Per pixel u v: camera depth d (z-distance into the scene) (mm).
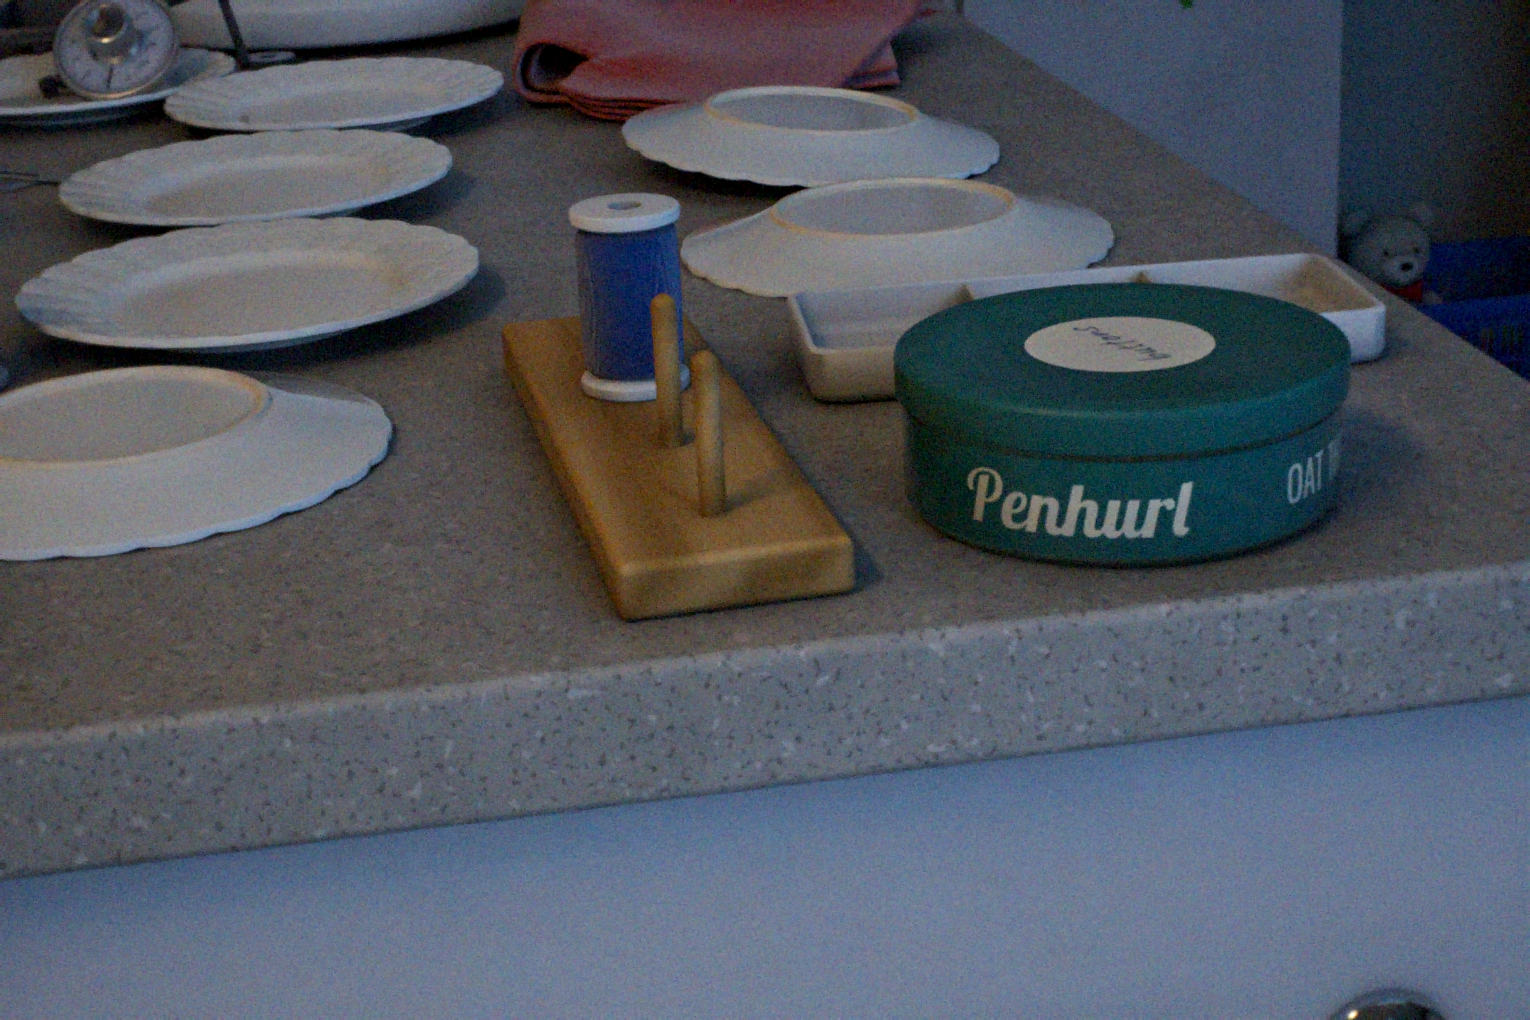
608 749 640
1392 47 3886
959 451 688
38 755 616
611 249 766
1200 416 659
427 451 798
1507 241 3833
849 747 651
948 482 695
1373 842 710
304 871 659
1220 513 672
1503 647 673
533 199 1113
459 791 637
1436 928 722
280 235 1019
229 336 879
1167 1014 717
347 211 1093
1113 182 1088
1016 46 3245
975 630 647
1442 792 708
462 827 663
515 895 671
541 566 701
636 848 673
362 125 1219
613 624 660
